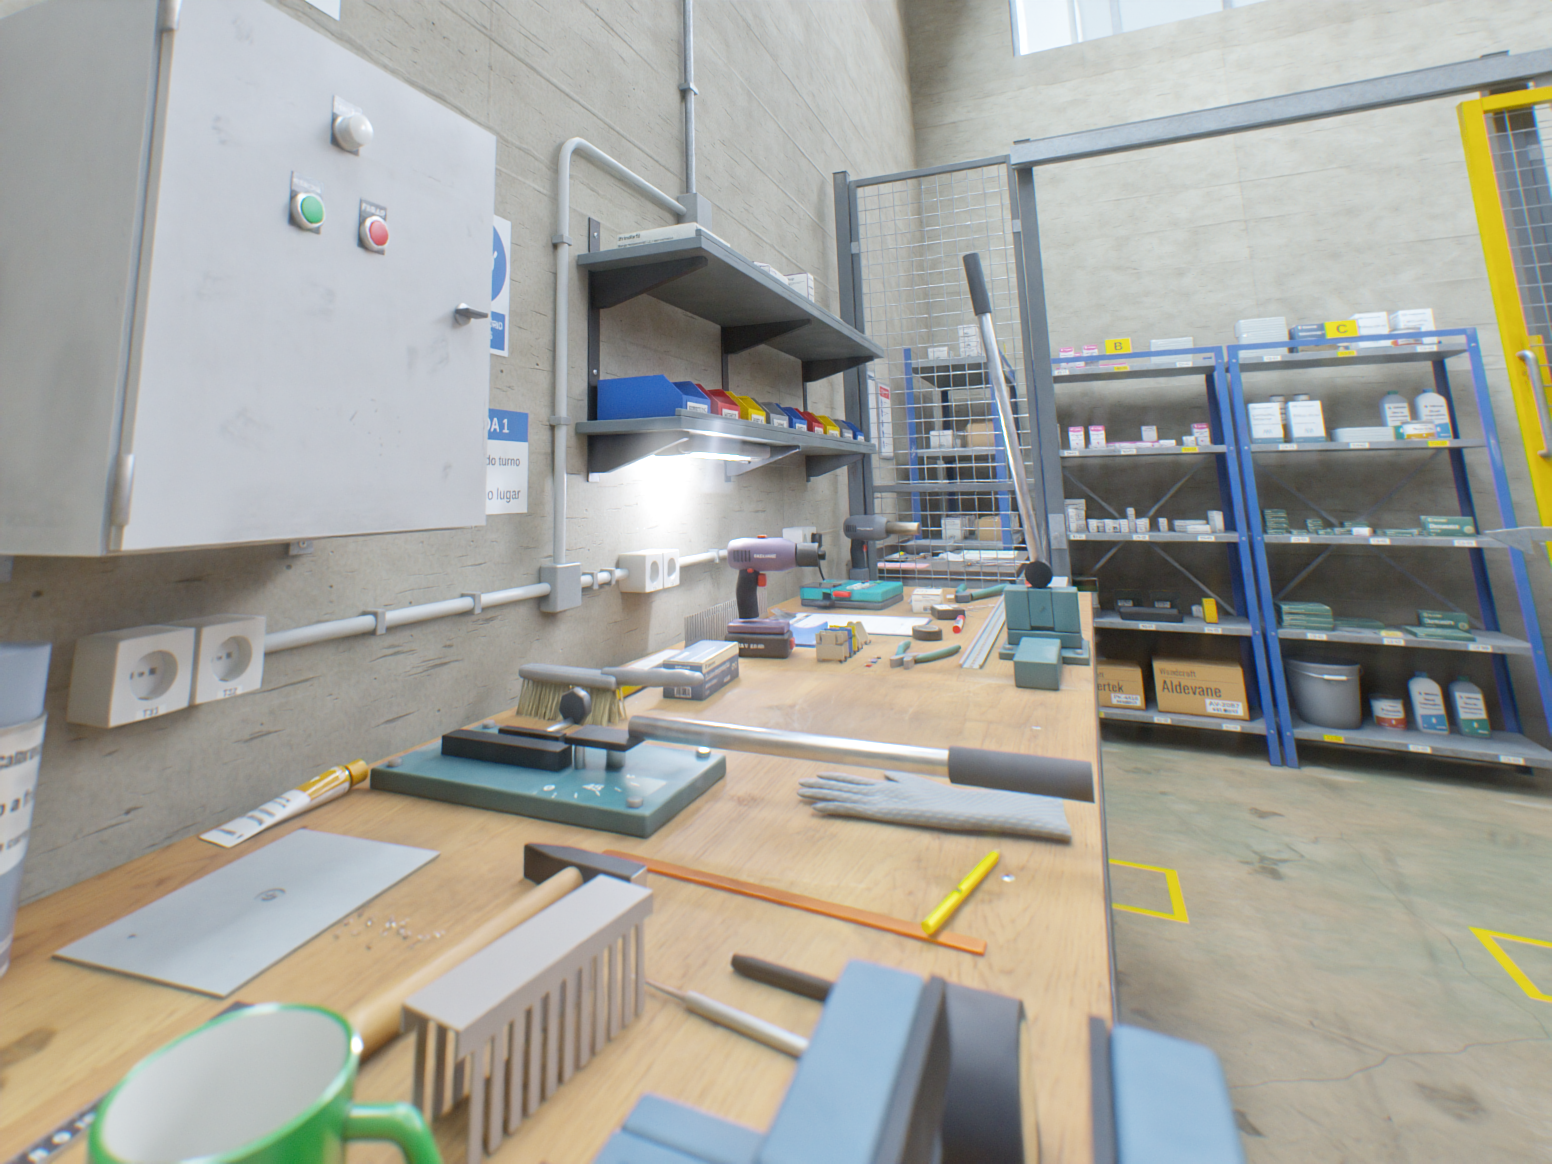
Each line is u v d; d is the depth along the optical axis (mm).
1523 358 2070
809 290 1982
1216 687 3725
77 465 547
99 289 567
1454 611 3755
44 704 671
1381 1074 1765
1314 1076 1753
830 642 1423
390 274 747
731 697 1193
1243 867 2640
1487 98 2189
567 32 1498
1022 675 1221
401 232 765
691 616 1574
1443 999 2015
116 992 519
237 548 830
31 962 557
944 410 4745
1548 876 2634
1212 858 2698
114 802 711
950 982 390
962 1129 344
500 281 1252
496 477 1201
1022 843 697
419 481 756
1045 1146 388
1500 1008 1990
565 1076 428
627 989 473
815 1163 219
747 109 2349
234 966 535
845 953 538
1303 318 4153
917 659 1396
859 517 2412
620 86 1665
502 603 1162
